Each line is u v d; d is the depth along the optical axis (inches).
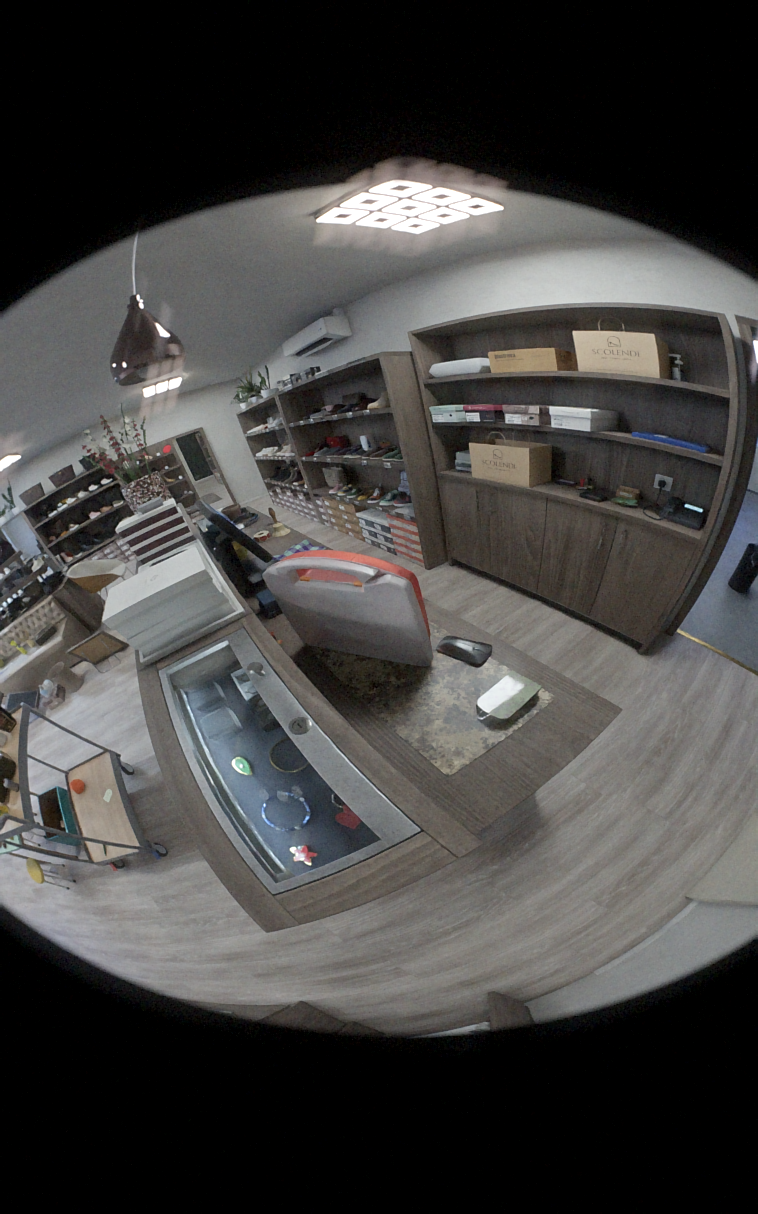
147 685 17.11
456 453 69.81
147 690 16.74
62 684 68.06
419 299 41.02
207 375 105.71
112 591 18.66
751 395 17.99
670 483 42.28
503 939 18.77
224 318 42.32
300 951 17.61
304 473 118.26
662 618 50.93
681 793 33.63
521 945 16.77
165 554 33.94
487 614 78.12
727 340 9.95
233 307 36.55
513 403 54.32
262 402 102.60
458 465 69.18
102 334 21.73
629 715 49.53
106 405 80.93
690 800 31.79
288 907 6.32
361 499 101.93
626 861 26.64
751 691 44.05
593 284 17.28
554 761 17.72
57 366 23.56
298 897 6.81
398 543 100.05
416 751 20.10
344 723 13.86
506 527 69.69
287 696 15.53
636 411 37.10
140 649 18.23
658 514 43.70
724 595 68.54
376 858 8.41
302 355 81.00
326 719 14.14
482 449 58.58
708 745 39.03
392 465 75.10
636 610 55.24
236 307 37.12
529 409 42.90
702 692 48.46
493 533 74.27
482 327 38.62
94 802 35.57
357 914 26.08
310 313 55.64
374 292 44.01
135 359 11.16
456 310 39.91
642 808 34.09
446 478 72.85
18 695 61.46
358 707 23.74
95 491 120.58
